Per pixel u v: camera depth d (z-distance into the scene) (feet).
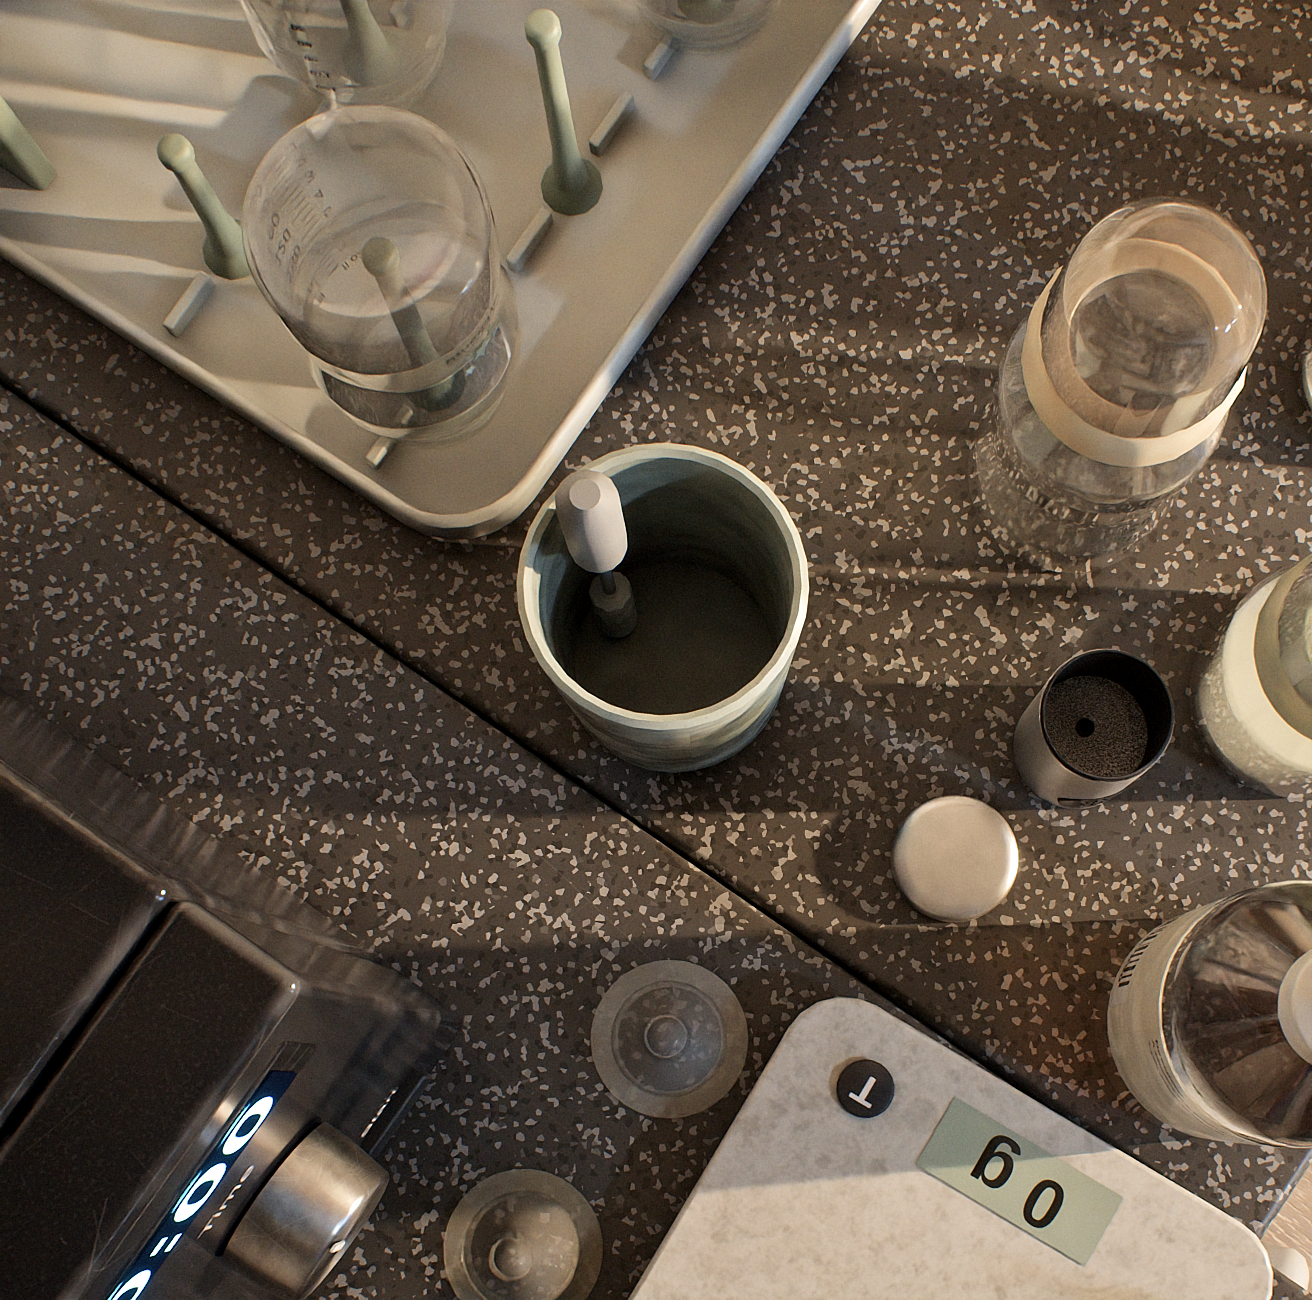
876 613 2.291
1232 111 2.356
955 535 2.301
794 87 2.284
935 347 2.325
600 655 2.265
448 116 2.338
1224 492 2.308
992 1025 2.243
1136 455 1.897
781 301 2.330
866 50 2.362
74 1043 1.366
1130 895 2.259
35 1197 1.351
